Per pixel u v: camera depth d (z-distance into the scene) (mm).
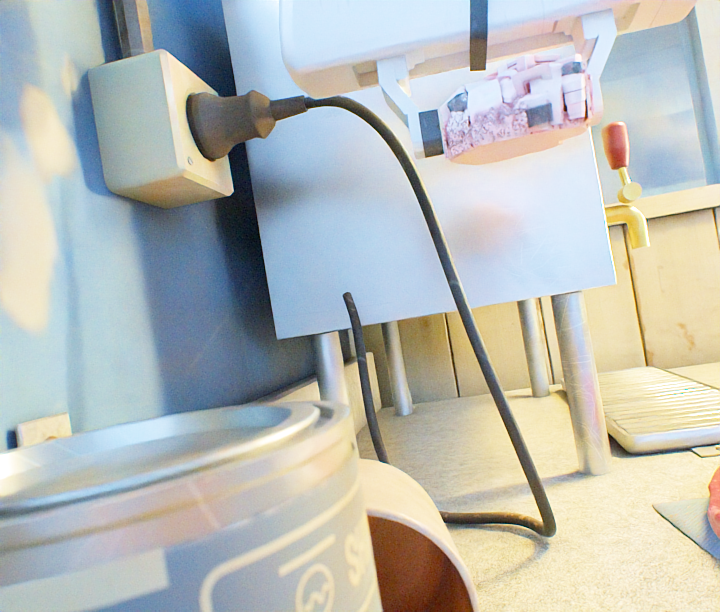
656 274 878
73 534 78
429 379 942
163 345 365
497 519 365
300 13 289
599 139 3647
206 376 415
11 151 266
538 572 298
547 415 673
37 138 283
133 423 160
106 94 332
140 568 81
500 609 269
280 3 293
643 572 281
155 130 327
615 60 3310
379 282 443
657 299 879
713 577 266
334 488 106
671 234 874
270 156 457
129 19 358
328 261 450
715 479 339
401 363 836
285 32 290
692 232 869
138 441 159
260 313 539
